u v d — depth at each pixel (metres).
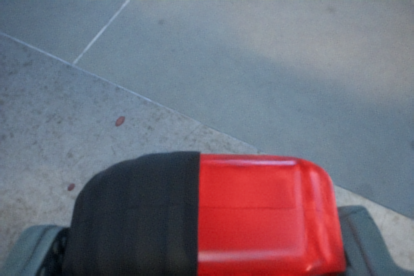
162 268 0.075
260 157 0.089
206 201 0.081
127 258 0.076
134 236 0.077
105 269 0.078
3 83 0.365
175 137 0.327
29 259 0.092
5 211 0.307
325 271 0.077
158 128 0.332
